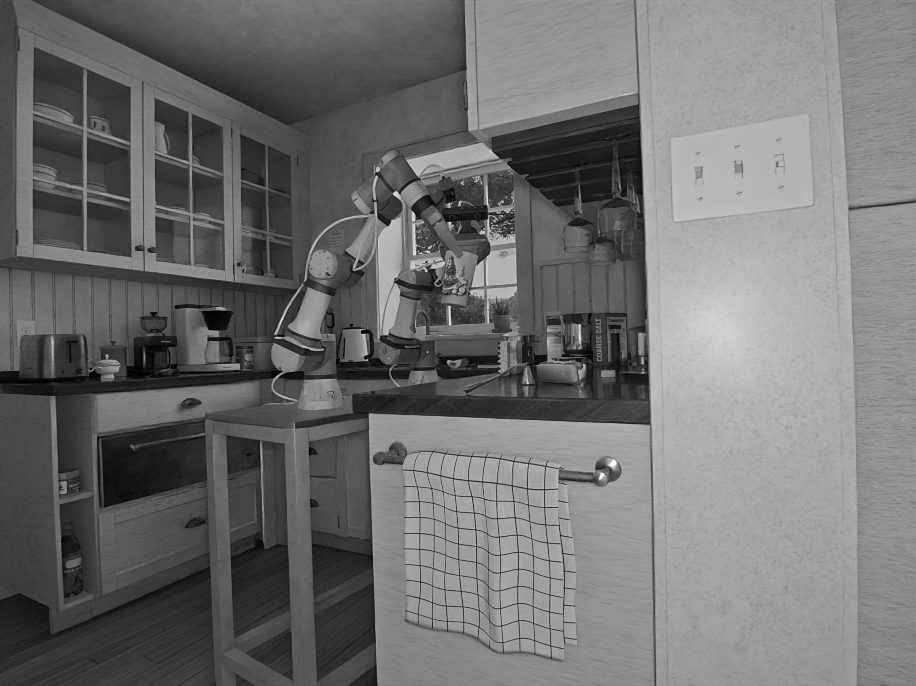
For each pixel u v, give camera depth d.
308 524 1.149
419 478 0.880
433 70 2.774
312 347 1.289
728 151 0.638
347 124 3.157
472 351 2.753
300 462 1.136
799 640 0.608
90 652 1.665
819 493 0.599
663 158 0.678
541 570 0.790
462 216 1.354
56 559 1.746
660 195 0.680
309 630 1.141
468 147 2.797
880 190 0.729
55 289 2.260
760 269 0.627
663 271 0.680
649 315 0.694
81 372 2.020
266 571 2.299
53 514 1.749
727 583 0.645
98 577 1.866
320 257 1.245
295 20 2.306
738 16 0.634
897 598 0.722
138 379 1.995
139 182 2.293
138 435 2.003
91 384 1.836
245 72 2.725
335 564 2.363
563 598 0.810
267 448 2.591
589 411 0.826
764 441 0.626
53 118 1.983
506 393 0.957
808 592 0.604
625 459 0.804
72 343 2.006
